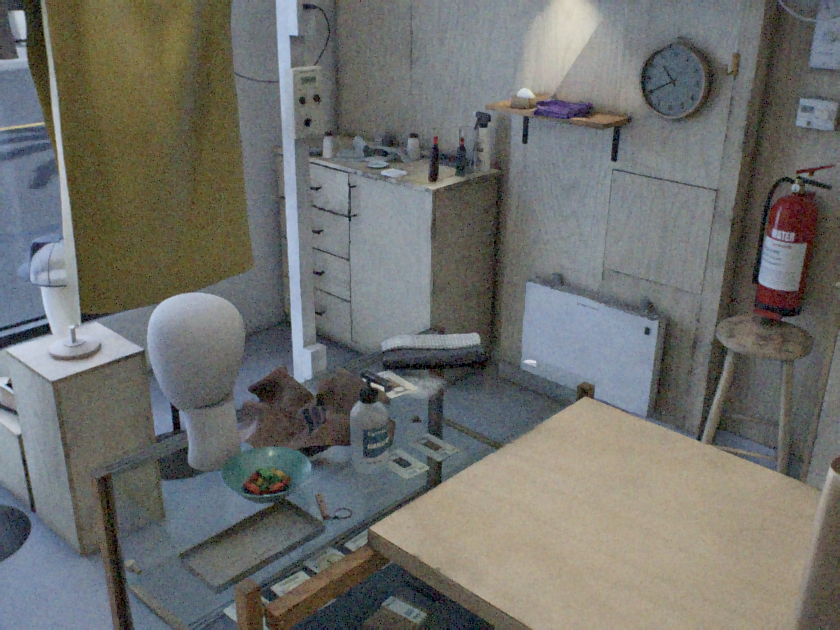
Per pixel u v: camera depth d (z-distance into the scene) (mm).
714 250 3096
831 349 2625
